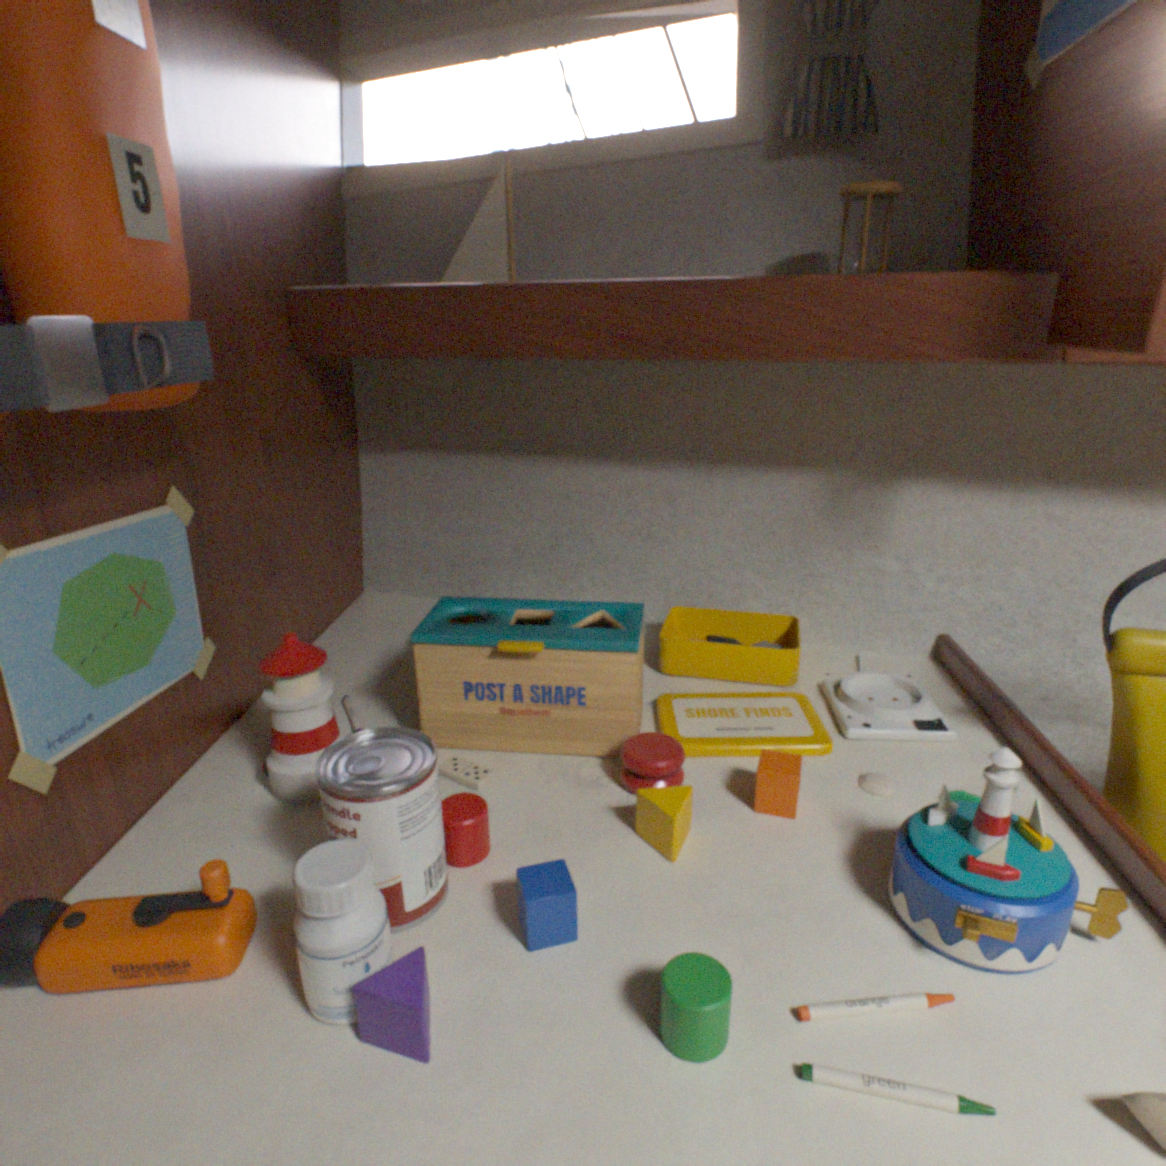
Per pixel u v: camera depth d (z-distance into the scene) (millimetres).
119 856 559
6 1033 422
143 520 600
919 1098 375
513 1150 360
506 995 442
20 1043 416
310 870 408
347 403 1018
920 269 799
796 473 883
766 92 831
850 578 880
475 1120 374
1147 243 505
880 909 502
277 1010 434
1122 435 763
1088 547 792
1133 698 577
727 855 553
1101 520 784
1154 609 776
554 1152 359
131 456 586
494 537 1017
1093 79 568
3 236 421
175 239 504
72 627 526
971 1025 420
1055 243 617
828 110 776
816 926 489
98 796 555
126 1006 438
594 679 647
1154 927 485
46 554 502
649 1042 413
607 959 466
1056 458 790
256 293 773
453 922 495
